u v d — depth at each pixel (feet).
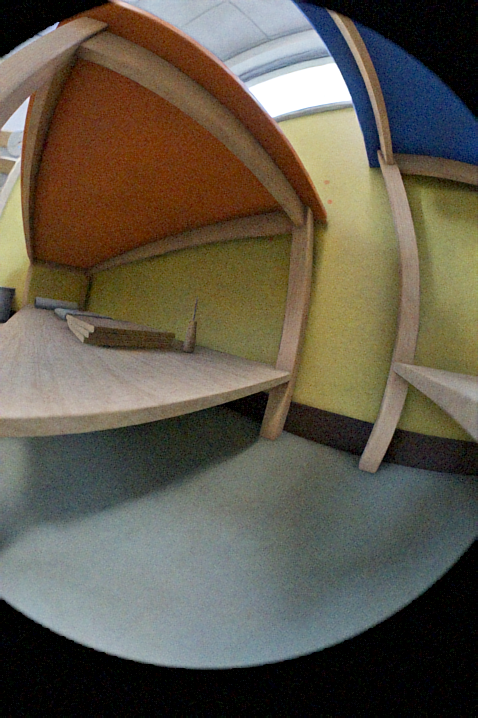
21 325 1.139
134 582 0.239
